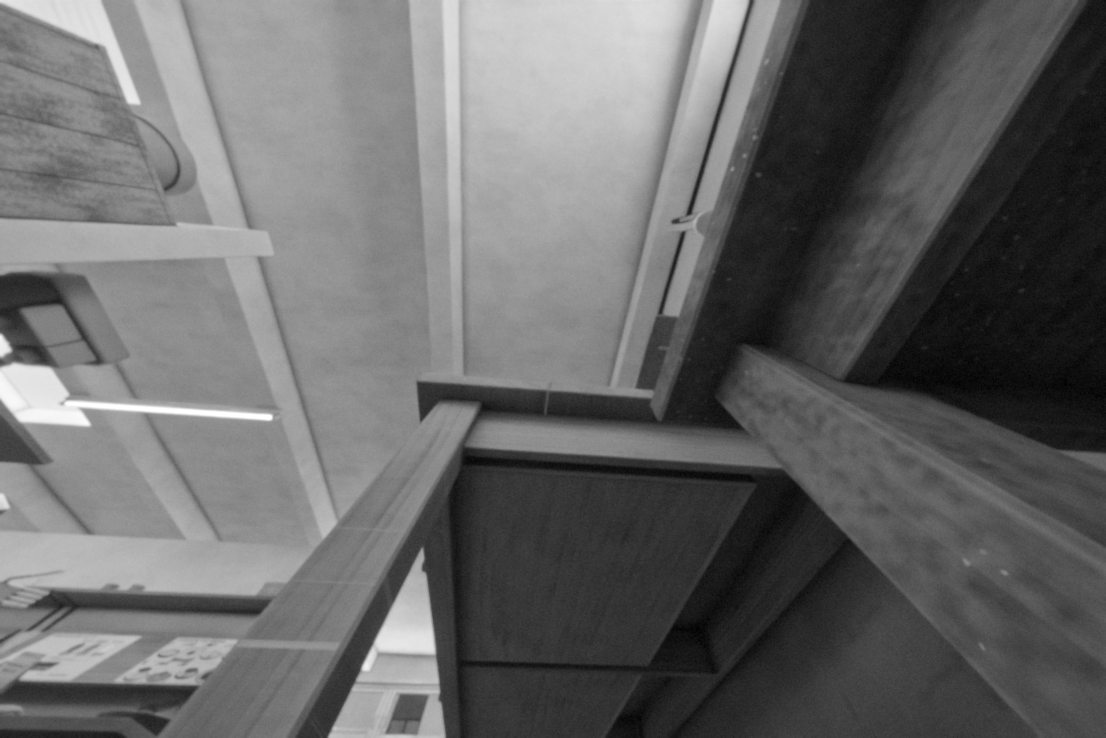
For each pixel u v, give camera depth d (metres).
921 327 0.251
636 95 1.629
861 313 0.176
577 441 0.481
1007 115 0.127
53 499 2.964
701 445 0.503
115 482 2.906
